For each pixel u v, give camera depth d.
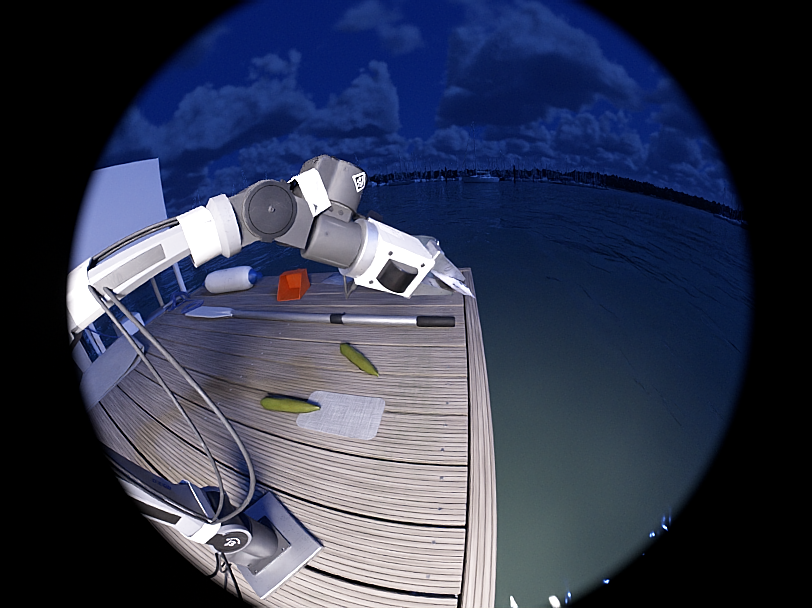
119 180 0.923
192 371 0.655
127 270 0.099
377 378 0.637
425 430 0.480
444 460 0.411
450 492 0.349
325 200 0.232
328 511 0.318
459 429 0.473
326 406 0.550
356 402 0.560
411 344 0.759
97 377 0.472
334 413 0.530
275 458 0.410
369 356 0.722
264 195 0.176
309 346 0.784
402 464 0.410
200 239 0.144
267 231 0.187
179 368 0.105
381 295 1.088
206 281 1.264
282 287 1.188
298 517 0.299
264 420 0.503
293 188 0.233
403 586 0.199
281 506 0.304
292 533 0.260
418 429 0.484
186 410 0.494
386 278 0.290
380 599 0.178
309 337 0.831
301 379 0.641
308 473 0.387
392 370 0.661
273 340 0.826
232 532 0.157
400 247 0.285
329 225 0.241
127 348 0.652
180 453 0.364
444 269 0.361
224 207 0.154
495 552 0.236
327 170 0.226
